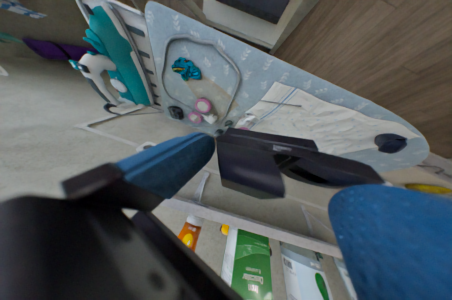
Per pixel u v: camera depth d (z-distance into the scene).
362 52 0.602
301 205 0.484
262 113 0.321
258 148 0.053
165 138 0.523
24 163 0.286
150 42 0.244
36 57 0.666
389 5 0.471
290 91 0.248
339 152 0.373
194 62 0.252
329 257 0.363
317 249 0.182
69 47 0.700
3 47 0.569
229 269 0.158
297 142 0.058
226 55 0.221
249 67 0.231
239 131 0.070
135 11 0.207
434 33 0.498
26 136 0.335
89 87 0.627
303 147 0.054
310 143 0.056
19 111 0.386
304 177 0.054
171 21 0.201
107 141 0.412
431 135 0.874
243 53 0.214
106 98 0.295
